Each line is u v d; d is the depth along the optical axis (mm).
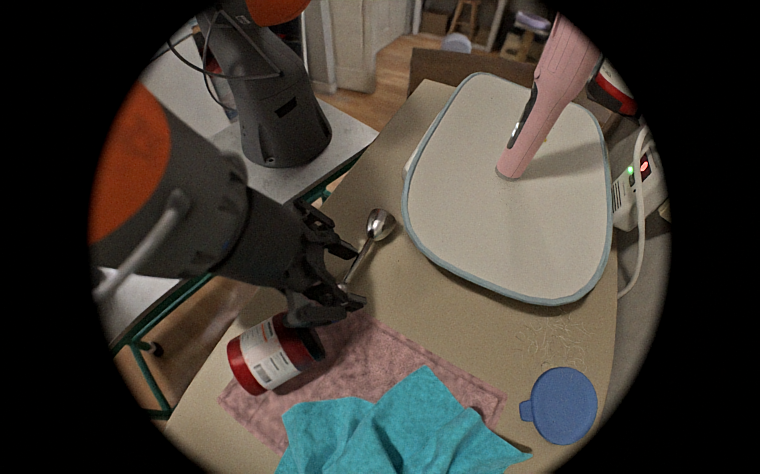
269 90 472
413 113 529
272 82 465
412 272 342
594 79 414
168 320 1050
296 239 202
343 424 242
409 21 2635
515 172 347
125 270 92
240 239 169
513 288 274
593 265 270
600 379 270
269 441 235
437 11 2696
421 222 306
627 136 448
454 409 251
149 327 844
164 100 934
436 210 322
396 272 341
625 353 276
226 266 171
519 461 211
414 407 250
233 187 158
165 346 991
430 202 324
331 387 266
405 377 266
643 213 243
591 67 206
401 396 254
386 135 488
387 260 350
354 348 287
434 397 254
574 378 266
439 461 203
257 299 317
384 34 2352
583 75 214
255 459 227
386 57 2374
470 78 467
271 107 499
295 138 565
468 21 2652
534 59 2130
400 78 2148
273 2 336
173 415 241
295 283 214
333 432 238
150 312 431
